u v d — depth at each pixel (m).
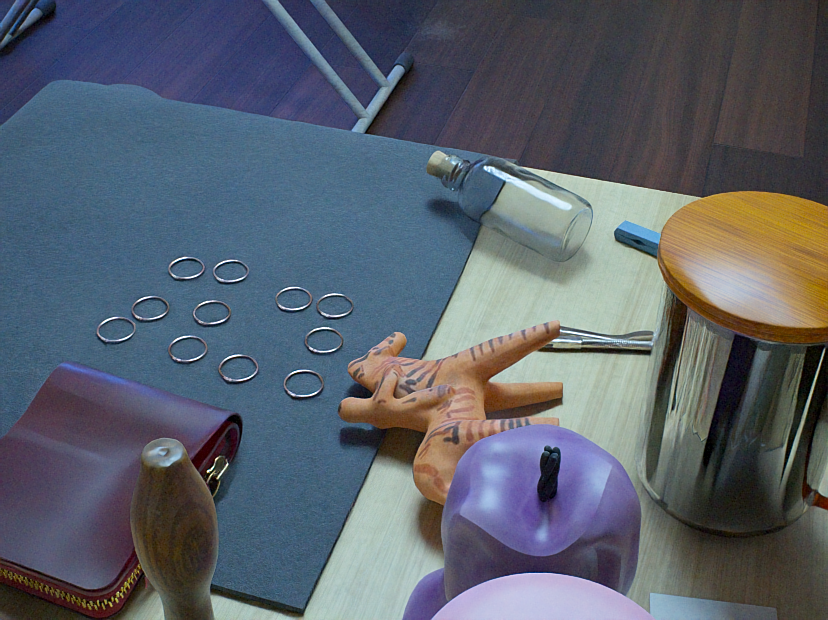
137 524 0.354
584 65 2.421
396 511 0.542
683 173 2.112
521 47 2.479
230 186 0.741
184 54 2.433
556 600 0.340
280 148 0.772
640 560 0.523
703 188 2.075
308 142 0.778
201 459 0.532
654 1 2.662
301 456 0.562
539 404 0.598
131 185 0.740
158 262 0.678
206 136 0.783
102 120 0.792
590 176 2.100
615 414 0.593
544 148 2.170
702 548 0.528
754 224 0.494
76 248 0.688
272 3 2.106
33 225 0.704
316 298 0.655
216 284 0.663
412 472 0.532
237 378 0.604
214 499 0.541
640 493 0.553
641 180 2.092
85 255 0.683
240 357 0.616
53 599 0.492
